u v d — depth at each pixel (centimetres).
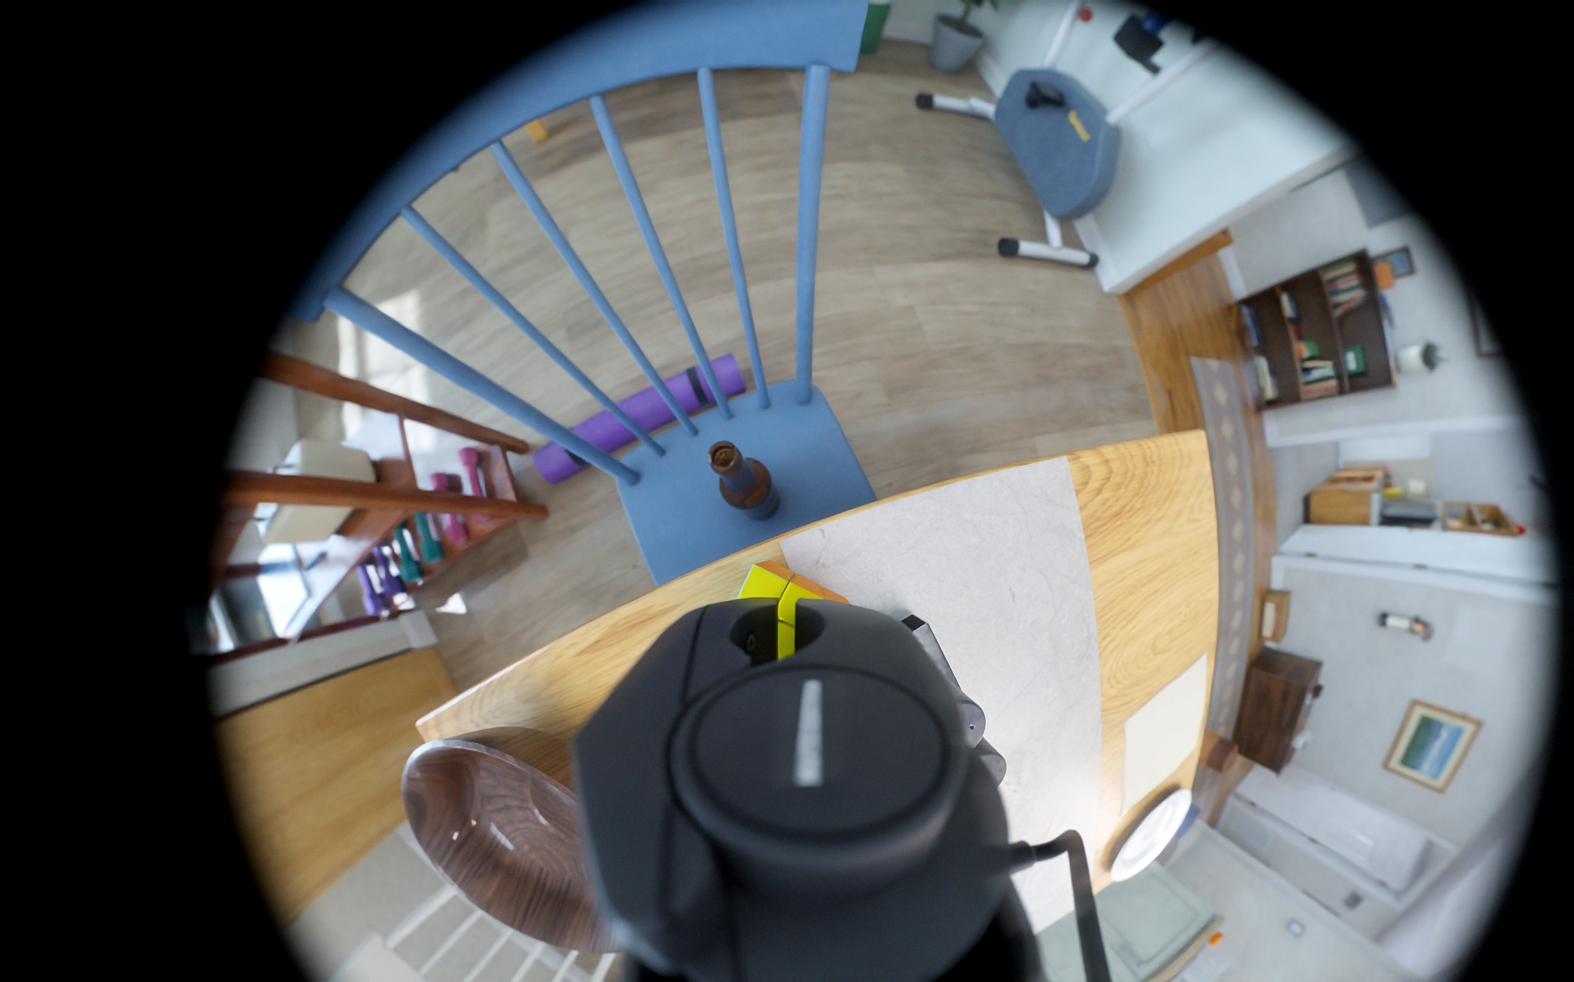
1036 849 7.5
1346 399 82.8
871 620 9.3
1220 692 179.5
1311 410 106.1
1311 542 153.8
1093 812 35.2
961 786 5.4
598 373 62.8
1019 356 91.3
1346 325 61.3
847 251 70.0
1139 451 24.7
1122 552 26.5
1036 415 97.9
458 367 11.7
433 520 48.1
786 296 70.6
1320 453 184.0
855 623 8.8
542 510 65.7
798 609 11.1
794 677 5.8
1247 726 196.0
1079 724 29.7
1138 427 110.0
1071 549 24.7
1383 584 95.9
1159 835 44.6
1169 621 30.8
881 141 57.1
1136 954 79.4
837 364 79.9
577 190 39.1
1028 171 59.1
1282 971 58.7
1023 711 27.1
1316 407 102.2
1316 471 184.4
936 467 94.2
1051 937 101.1
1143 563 27.6
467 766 13.3
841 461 46.4
